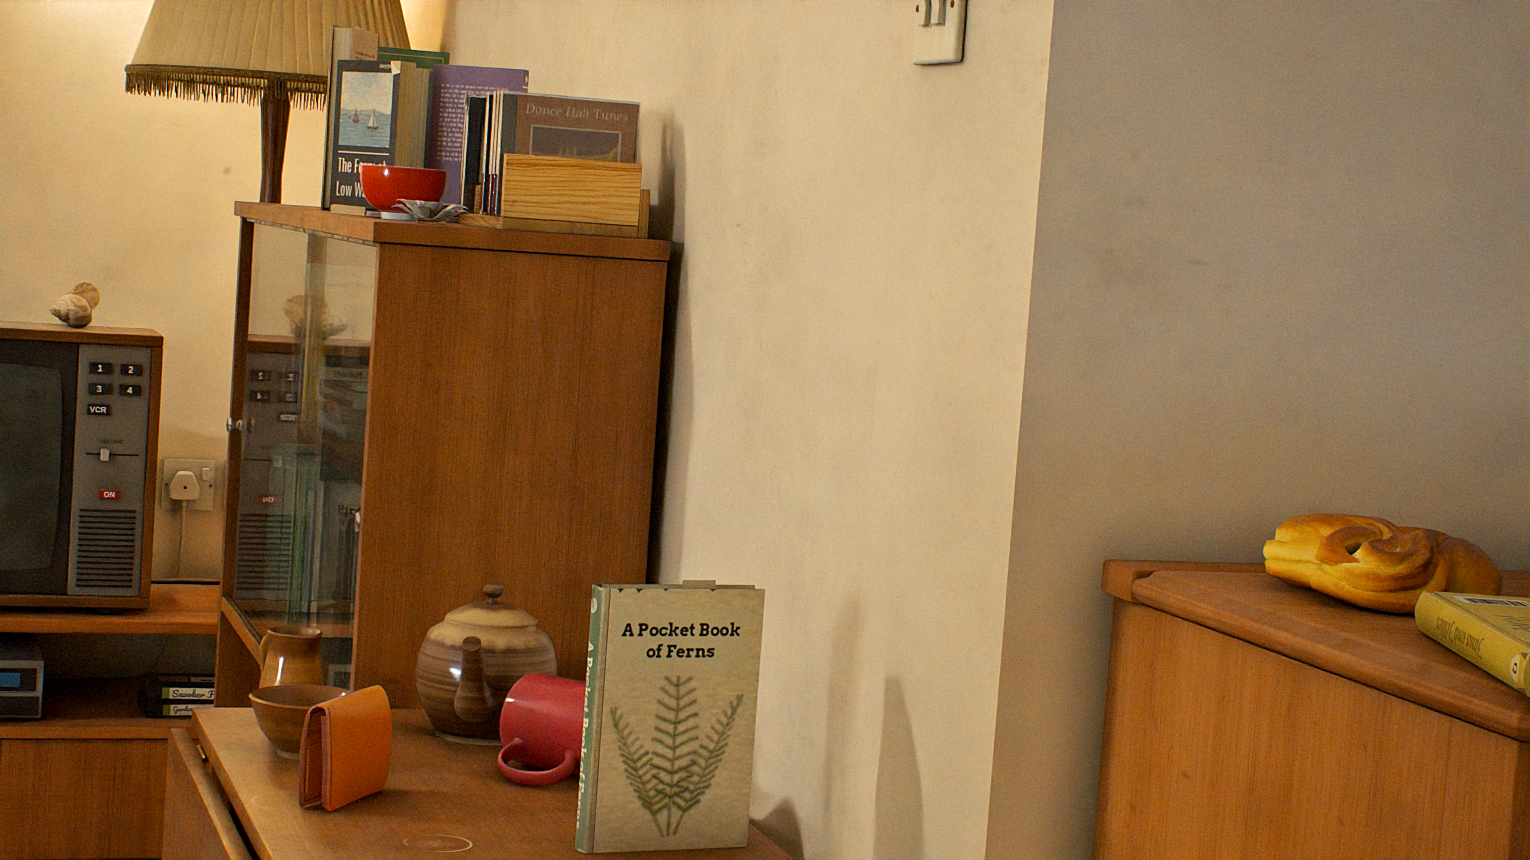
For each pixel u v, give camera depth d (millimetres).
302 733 2024
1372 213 1869
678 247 2598
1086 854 1848
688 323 2554
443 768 2209
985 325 1860
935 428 1941
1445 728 1424
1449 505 1916
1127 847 1778
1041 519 1809
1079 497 1817
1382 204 1871
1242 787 1632
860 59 2125
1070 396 1807
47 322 4324
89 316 4003
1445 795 1421
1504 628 1413
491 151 2586
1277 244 1847
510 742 2205
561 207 2559
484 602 2348
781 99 2312
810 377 2209
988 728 1825
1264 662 1613
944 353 1930
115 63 4317
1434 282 1892
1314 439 1873
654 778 1973
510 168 2539
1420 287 1888
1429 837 1434
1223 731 1658
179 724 4041
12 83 4267
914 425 1981
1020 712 1820
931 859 1914
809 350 2214
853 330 2115
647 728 1966
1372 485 1893
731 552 2395
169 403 4403
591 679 1949
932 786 1918
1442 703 1404
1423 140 1877
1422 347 1894
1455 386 1907
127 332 3990
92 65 4305
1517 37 1893
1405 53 1864
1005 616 1808
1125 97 1797
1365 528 1674
